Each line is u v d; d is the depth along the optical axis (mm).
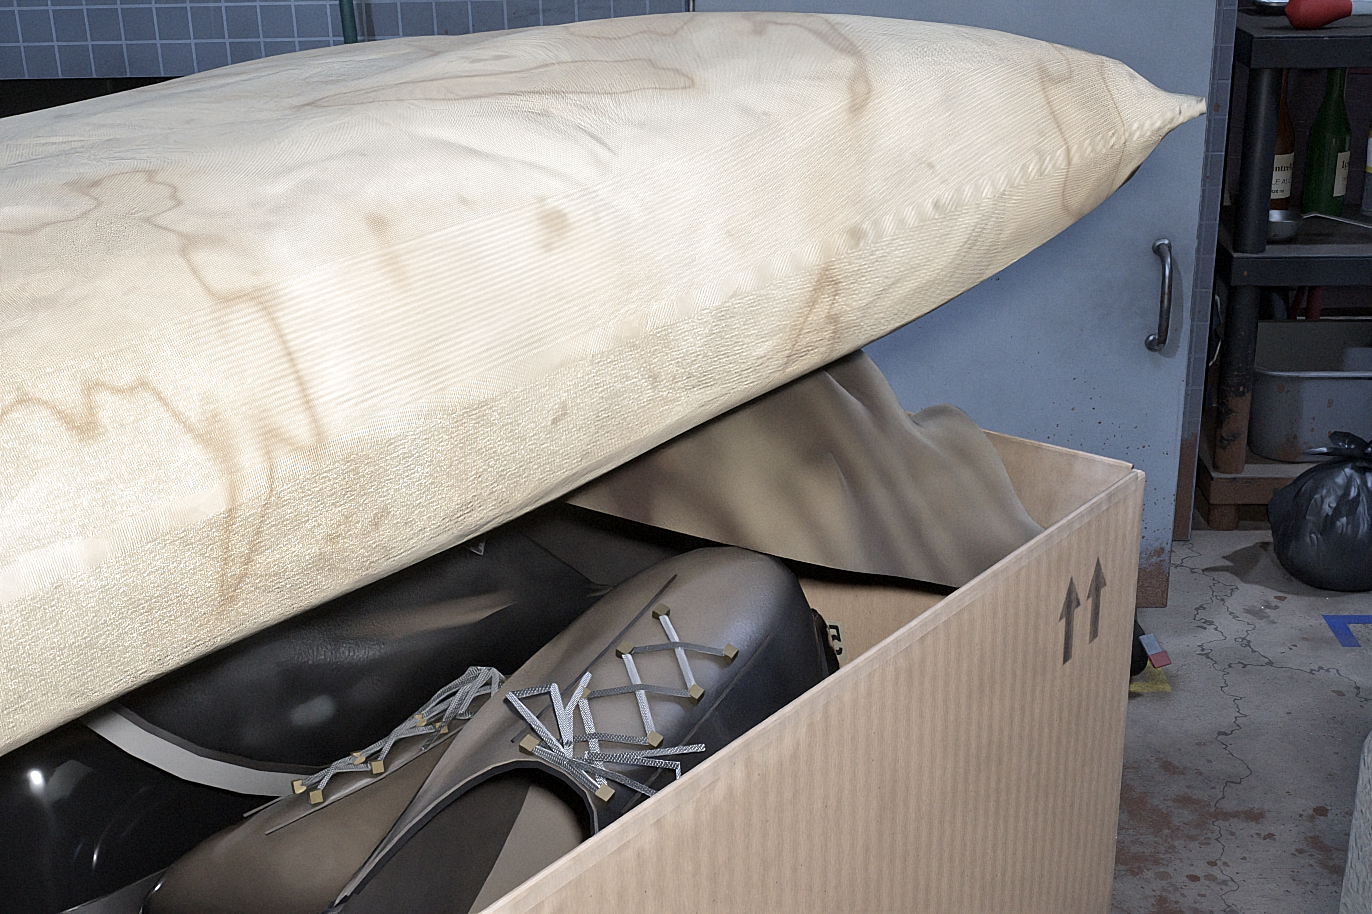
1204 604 2293
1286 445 2506
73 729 666
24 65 2321
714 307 475
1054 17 1804
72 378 371
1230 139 3089
